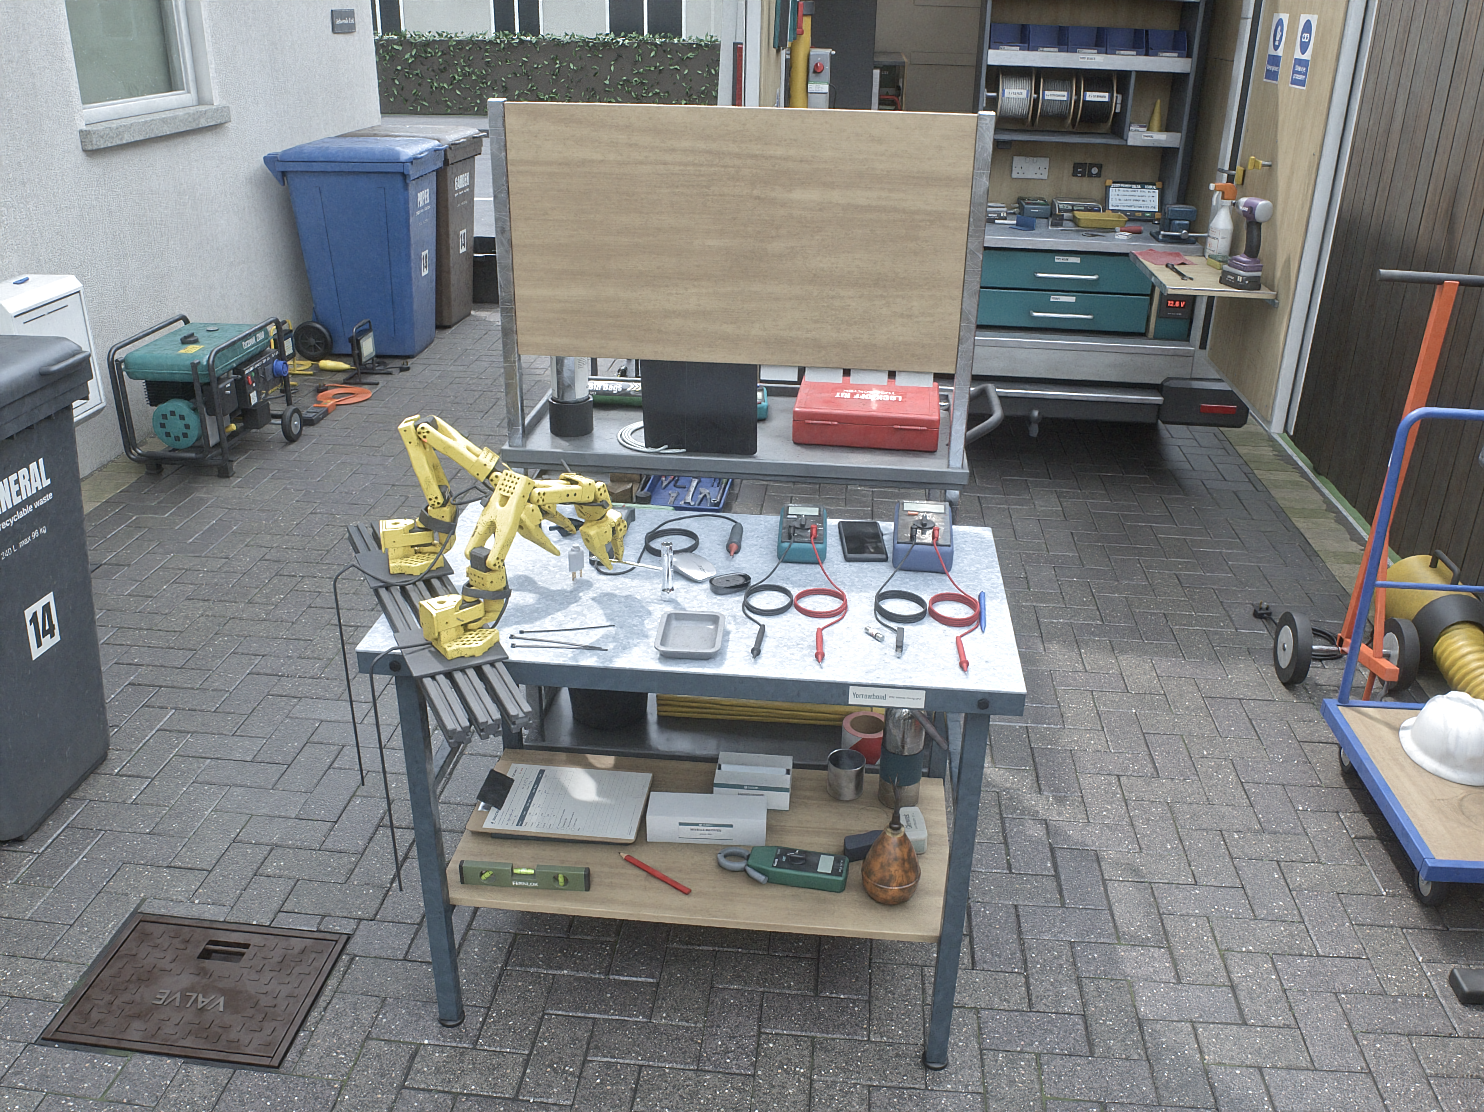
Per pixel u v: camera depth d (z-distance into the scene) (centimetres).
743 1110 203.3
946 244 215.7
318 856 261.1
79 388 258.5
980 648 186.1
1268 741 309.0
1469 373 360.0
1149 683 334.7
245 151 567.2
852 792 236.9
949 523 215.9
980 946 240.2
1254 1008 225.4
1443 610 325.5
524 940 239.5
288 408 492.7
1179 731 312.8
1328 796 287.5
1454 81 375.4
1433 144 388.7
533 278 225.2
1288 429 354.8
